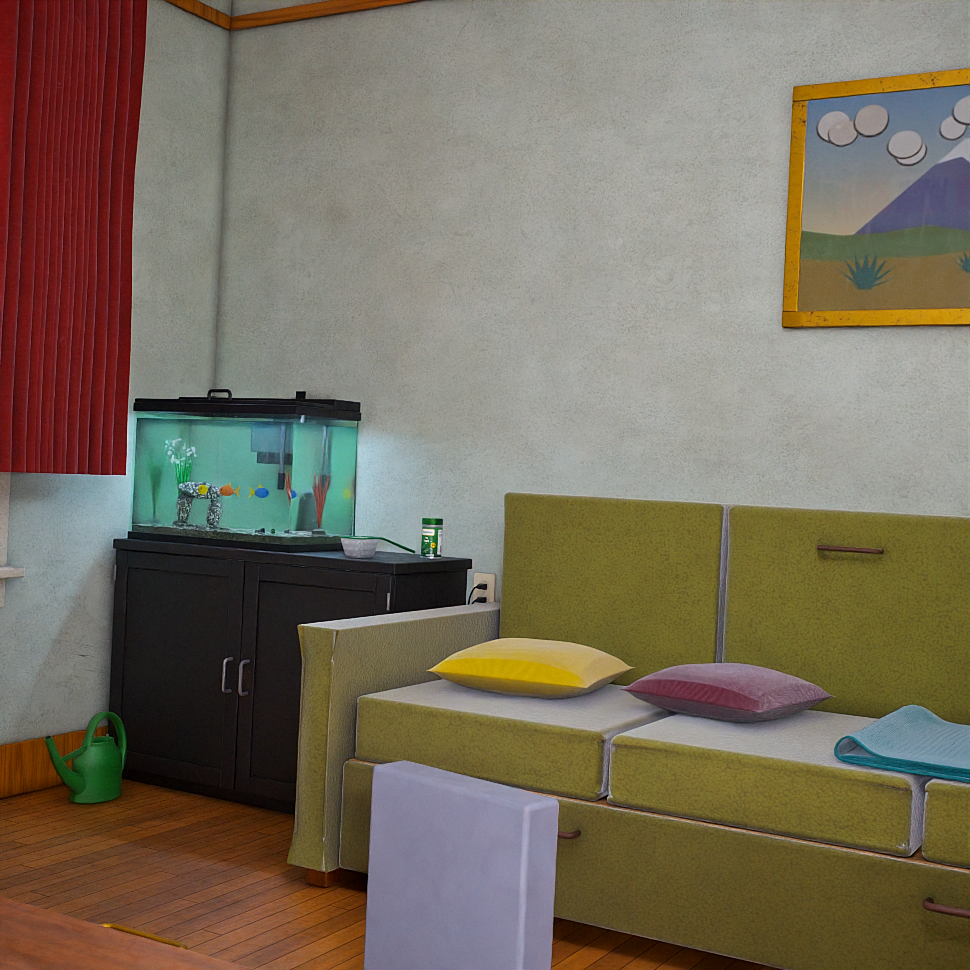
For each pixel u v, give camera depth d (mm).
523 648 3181
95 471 3800
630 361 3712
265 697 3762
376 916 879
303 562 3696
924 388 3319
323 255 4243
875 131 3373
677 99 3658
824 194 3434
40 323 3605
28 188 3566
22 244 3561
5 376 3522
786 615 3253
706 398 3600
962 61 3289
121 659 4030
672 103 3665
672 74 3667
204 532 3936
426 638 3379
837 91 3419
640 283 3702
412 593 3642
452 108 4016
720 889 2615
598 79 3778
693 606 3375
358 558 3674
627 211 3726
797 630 3239
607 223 3755
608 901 2732
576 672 3074
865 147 3385
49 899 2930
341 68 4222
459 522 3976
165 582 3955
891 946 2451
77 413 3734
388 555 3862
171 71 4225
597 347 3763
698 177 3624
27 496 3806
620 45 3746
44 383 3635
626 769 2744
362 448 4154
